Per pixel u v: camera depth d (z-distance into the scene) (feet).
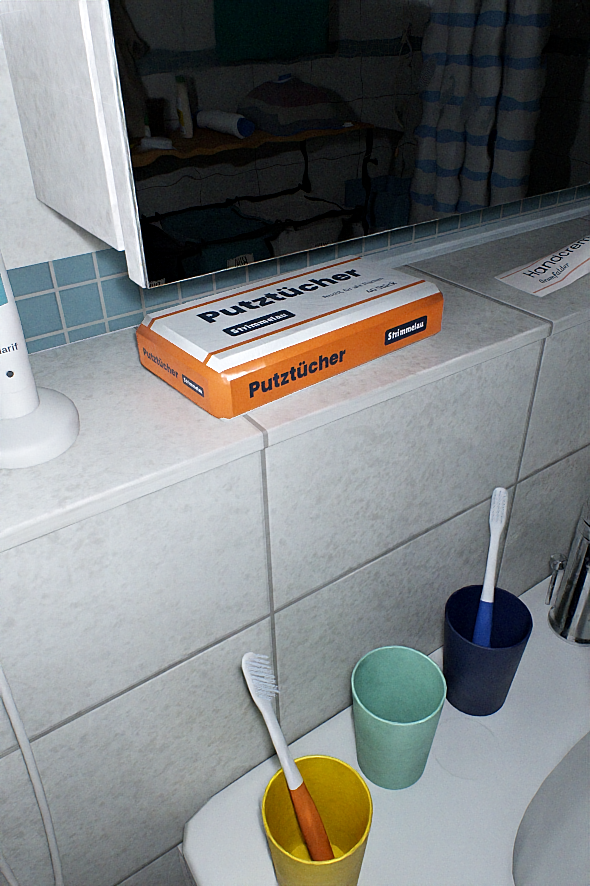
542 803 1.784
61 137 1.149
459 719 1.862
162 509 1.208
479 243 2.097
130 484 1.129
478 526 1.900
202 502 1.256
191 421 1.285
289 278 1.543
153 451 1.203
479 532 1.919
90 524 1.133
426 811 1.652
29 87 1.203
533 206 2.328
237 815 1.653
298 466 1.363
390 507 1.612
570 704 1.893
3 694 1.121
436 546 1.816
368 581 1.701
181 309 1.403
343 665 1.816
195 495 1.239
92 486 1.120
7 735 1.236
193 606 1.369
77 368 1.478
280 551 1.450
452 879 1.522
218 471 1.245
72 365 1.490
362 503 1.541
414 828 1.619
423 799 1.678
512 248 2.106
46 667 1.217
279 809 1.462
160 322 1.350
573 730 1.828
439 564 1.869
